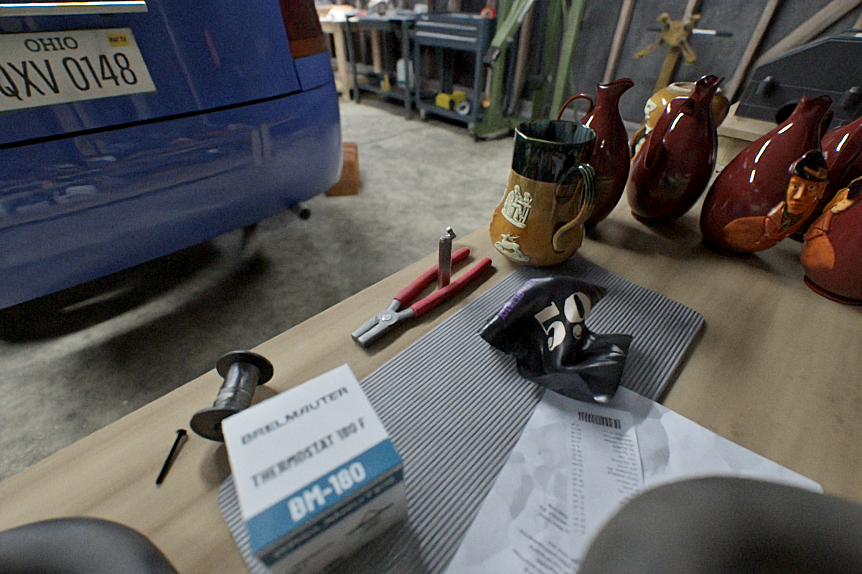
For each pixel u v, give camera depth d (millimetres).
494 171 2785
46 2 767
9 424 1182
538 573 241
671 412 333
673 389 356
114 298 1654
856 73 722
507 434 316
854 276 416
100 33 830
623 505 136
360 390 250
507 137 3401
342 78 4217
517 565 244
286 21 1144
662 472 292
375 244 2003
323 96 1312
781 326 422
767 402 346
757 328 420
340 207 2331
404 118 3868
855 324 425
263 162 1191
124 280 1754
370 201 2396
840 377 368
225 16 987
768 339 407
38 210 874
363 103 4343
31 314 1573
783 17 2072
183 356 1399
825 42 733
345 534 223
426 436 314
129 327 1516
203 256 1910
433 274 478
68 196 897
